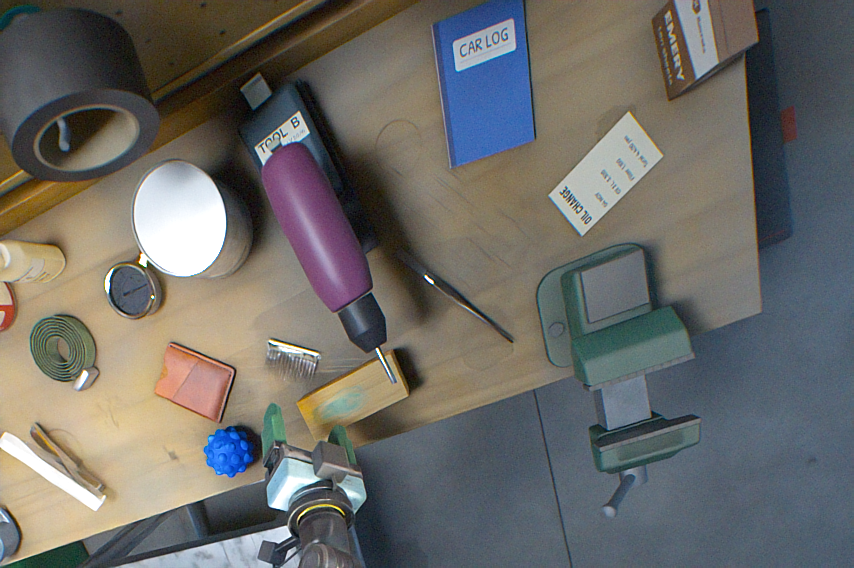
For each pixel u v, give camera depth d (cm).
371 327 55.6
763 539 156.6
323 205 51.6
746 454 148.4
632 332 59.5
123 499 90.3
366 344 56.8
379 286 71.2
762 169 117.8
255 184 68.9
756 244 62.9
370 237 68.4
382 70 62.2
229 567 107.5
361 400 70.5
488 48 59.4
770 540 156.3
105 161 47.4
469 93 61.2
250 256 72.3
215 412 80.7
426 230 67.8
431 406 76.2
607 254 64.5
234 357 78.0
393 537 175.4
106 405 84.2
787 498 151.1
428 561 176.7
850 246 127.0
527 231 66.1
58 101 38.5
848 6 111.7
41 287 78.6
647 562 164.9
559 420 152.8
